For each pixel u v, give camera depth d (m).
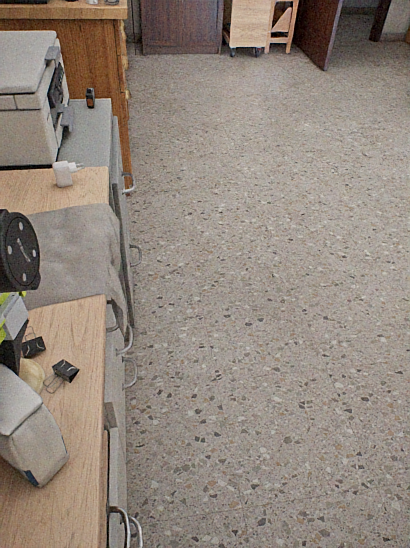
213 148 2.644
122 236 1.217
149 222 2.060
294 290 1.753
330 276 1.823
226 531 1.100
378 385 1.436
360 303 1.713
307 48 4.077
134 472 1.200
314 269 1.853
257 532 1.101
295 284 1.780
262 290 1.747
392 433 1.312
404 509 1.154
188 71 3.669
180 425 1.307
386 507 1.156
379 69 3.898
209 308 1.664
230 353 1.510
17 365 0.447
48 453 0.449
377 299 1.733
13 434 0.393
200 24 3.827
